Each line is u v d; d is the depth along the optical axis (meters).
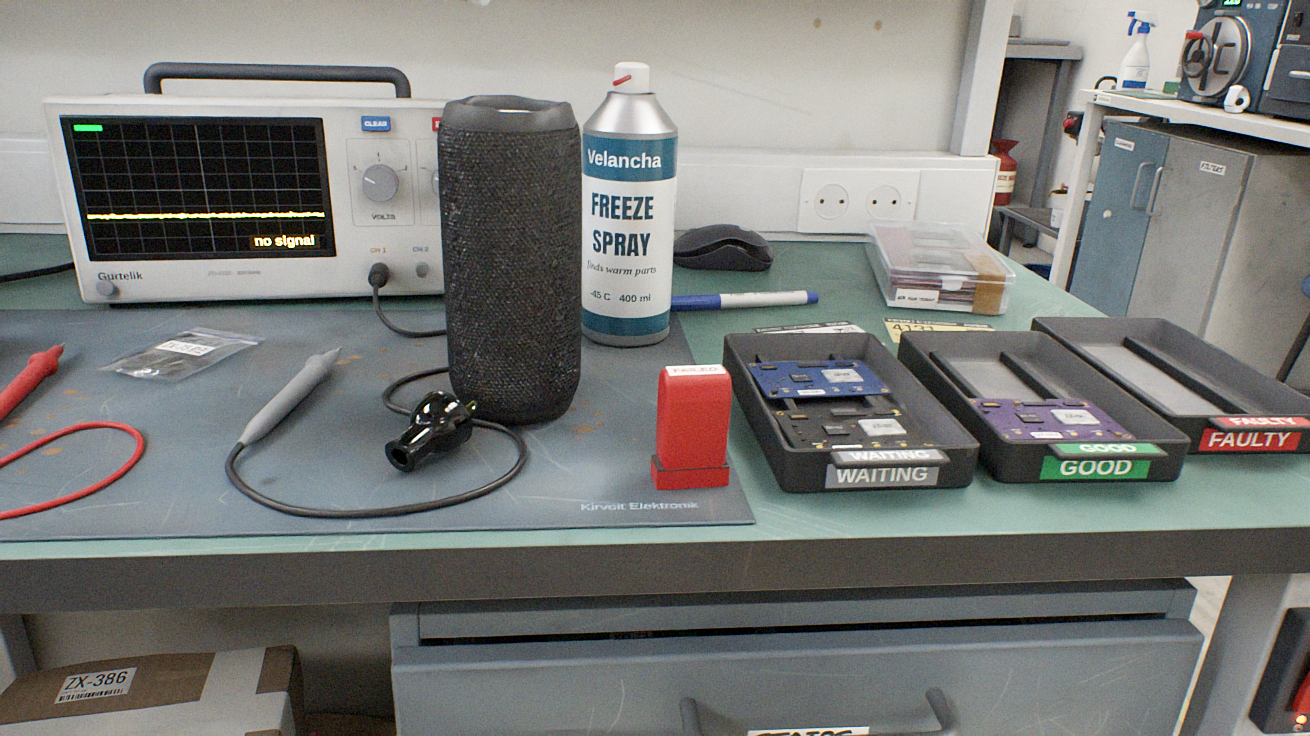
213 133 0.640
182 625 1.114
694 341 0.663
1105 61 3.588
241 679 0.857
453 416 0.471
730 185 0.914
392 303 0.718
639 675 0.480
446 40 0.885
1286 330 2.293
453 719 0.480
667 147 0.595
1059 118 3.845
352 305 0.710
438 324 0.671
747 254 0.822
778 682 0.492
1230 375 0.600
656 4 0.892
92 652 1.116
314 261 0.690
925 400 0.527
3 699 0.825
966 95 0.925
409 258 0.703
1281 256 2.210
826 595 0.503
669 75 0.919
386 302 0.720
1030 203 4.010
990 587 0.515
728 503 0.448
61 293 0.712
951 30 0.929
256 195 0.661
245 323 0.658
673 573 0.426
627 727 0.494
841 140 0.962
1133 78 2.638
